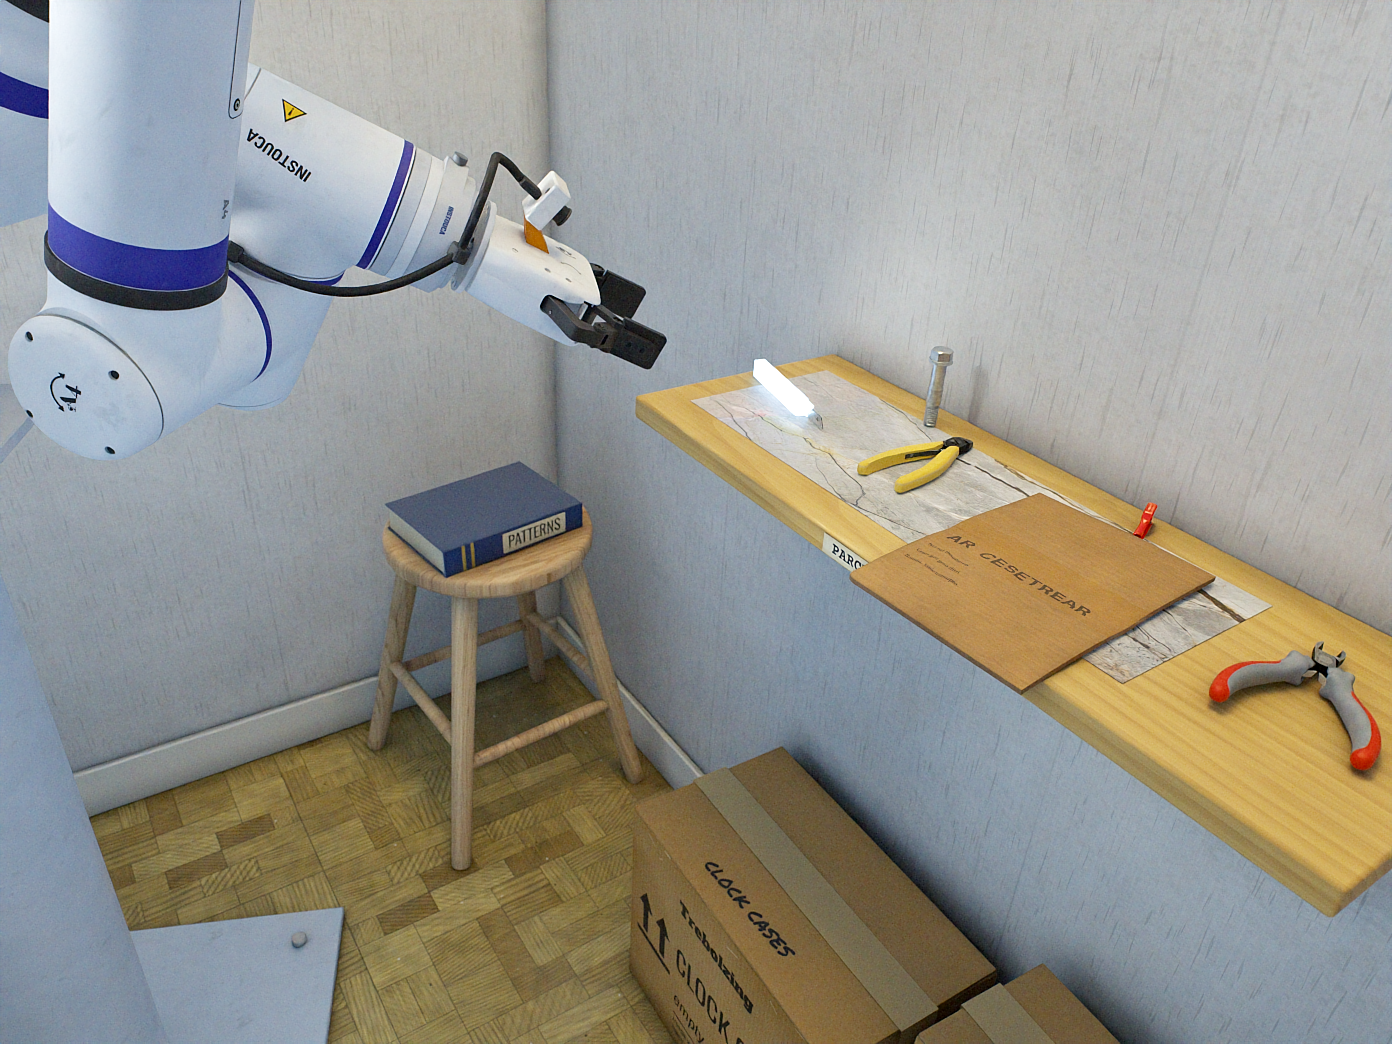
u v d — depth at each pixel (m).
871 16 0.911
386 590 1.665
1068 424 0.845
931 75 0.872
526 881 1.479
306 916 1.396
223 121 0.586
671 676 1.578
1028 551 0.727
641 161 1.283
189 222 0.605
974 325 0.902
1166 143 0.717
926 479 0.817
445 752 1.696
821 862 1.152
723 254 1.188
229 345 0.708
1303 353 0.675
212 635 1.530
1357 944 0.748
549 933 1.406
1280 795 0.540
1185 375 0.748
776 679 1.325
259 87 0.690
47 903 0.942
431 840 1.536
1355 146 0.620
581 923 1.423
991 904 1.080
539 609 1.866
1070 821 0.956
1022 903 1.040
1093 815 0.930
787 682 1.305
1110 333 0.791
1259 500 0.725
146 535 1.408
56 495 1.321
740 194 1.133
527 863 1.507
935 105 0.877
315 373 1.438
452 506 1.417
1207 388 0.737
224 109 0.583
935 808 1.118
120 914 1.057
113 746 1.522
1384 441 0.648
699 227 1.214
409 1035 1.270
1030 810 0.996
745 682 1.394
